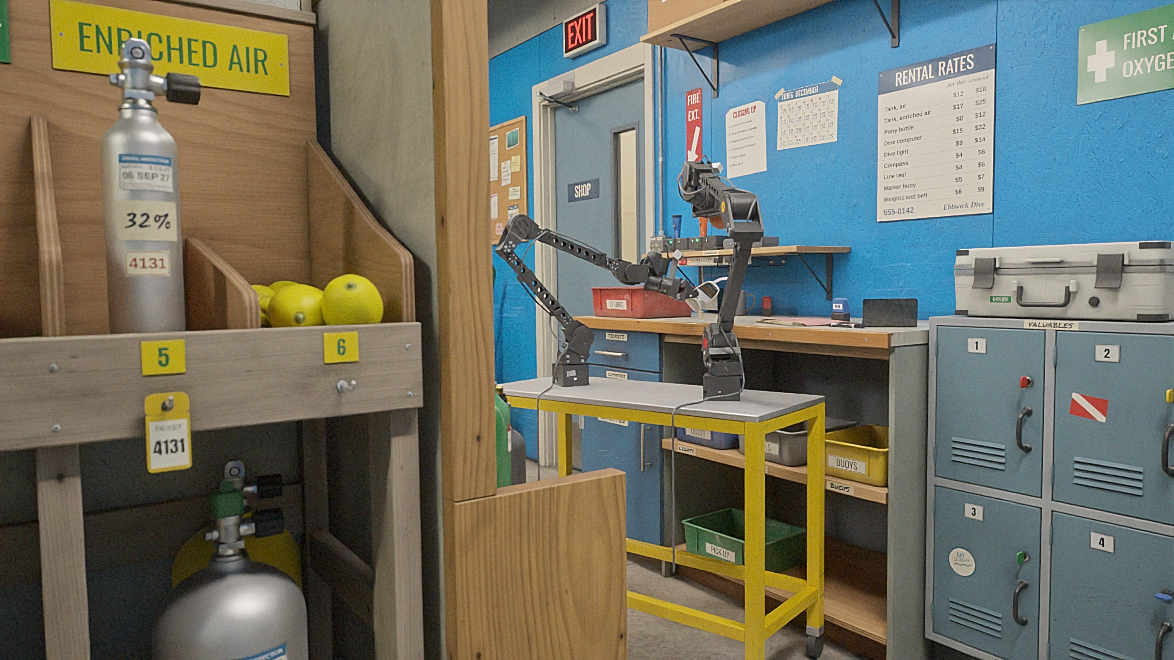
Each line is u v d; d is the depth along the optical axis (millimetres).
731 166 3284
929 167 2558
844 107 2821
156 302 945
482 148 1046
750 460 1908
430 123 1052
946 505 2082
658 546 2566
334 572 1288
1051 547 1874
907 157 2620
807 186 2970
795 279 3037
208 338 892
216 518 1015
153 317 943
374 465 1096
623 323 2920
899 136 2641
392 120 1161
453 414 1039
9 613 1200
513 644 1106
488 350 1064
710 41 3292
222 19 1281
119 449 1273
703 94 3403
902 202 2643
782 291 3093
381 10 1177
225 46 1282
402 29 1115
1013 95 2337
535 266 4573
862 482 2172
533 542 1117
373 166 1233
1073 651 1839
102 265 1202
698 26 3099
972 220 2456
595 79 4011
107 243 939
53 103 1159
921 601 2159
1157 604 1695
